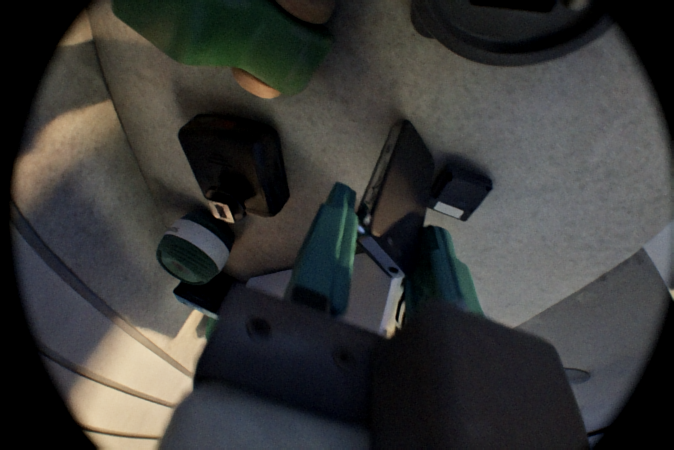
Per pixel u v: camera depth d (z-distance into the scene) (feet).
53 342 0.813
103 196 0.888
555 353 0.165
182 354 1.898
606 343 5.572
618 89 0.403
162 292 1.431
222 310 0.179
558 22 0.272
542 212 0.624
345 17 0.472
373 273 0.826
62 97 0.627
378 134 0.619
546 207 0.611
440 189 0.622
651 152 0.444
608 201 0.547
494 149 0.559
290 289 0.248
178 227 0.988
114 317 1.169
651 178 0.476
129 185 0.987
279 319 0.190
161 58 0.640
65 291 0.835
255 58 0.456
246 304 0.188
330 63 0.540
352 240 0.344
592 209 0.574
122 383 1.293
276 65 0.461
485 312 0.981
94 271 0.945
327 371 0.177
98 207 0.882
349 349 0.195
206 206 1.052
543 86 0.448
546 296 0.822
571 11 0.253
